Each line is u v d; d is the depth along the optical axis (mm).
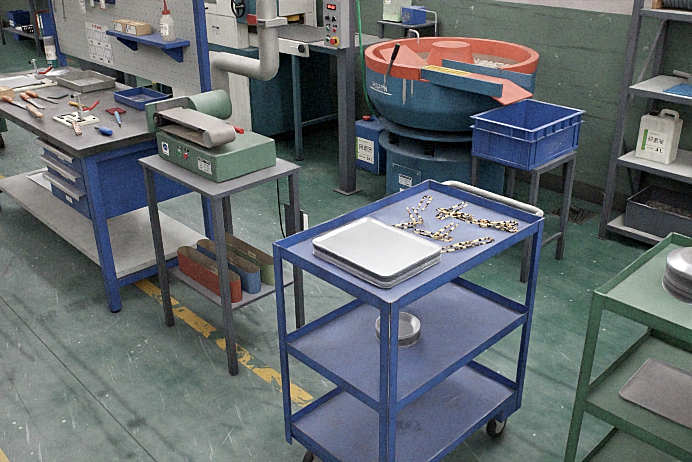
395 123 4091
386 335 1705
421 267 1852
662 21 3670
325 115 5820
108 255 3137
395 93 3717
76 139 2975
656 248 1929
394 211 2237
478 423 2219
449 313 2282
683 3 3258
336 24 4058
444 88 3575
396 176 4083
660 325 1591
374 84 3852
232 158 2564
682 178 3484
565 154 3420
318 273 1842
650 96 3475
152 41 3196
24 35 9312
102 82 3787
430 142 3893
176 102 2733
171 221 3734
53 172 3275
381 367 1761
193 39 3171
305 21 5526
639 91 3509
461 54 3876
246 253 3083
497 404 2340
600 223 3911
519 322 2203
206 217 3491
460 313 2281
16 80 3980
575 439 1882
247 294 2841
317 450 2146
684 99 3354
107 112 3366
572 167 3473
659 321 1590
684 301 1709
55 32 4310
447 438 2193
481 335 2163
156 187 3272
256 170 2664
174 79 3410
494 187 4068
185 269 2985
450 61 3783
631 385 1922
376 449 2152
